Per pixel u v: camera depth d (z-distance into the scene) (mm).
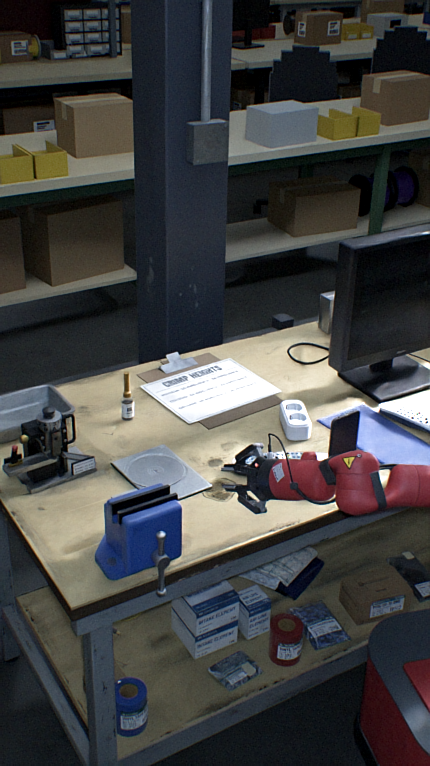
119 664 2143
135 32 2381
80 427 2053
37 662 2170
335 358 2145
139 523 1523
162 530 1558
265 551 1794
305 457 1637
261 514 1780
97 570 1624
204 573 1728
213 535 1719
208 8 2251
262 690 2083
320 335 2507
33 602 2322
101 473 1893
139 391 2206
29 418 2075
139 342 2835
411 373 2285
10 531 2923
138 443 1999
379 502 1453
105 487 1849
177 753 2190
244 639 2223
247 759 2179
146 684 2091
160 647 2193
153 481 1860
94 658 1674
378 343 2168
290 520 1765
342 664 2197
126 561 1555
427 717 1928
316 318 3450
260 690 2083
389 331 2170
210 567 1677
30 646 2215
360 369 2299
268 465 1608
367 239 2040
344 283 2047
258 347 2433
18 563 2786
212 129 2378
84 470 1878
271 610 2314
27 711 2291
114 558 1619
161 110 2356
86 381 2245
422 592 2370
